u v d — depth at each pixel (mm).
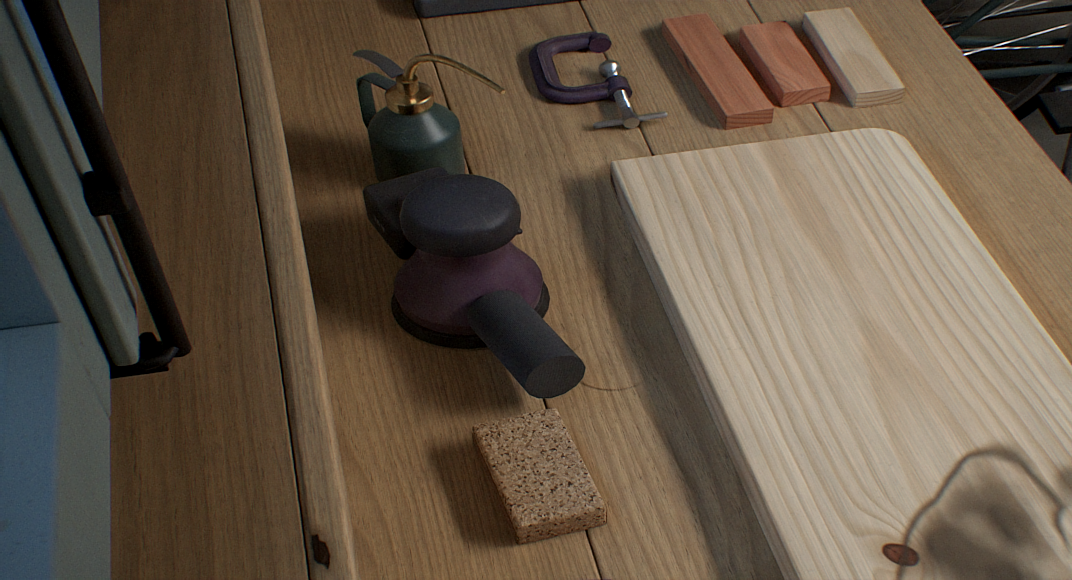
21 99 597
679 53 1470
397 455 1097
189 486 754
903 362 1105
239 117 996
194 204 927
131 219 701
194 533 731
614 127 1400
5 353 633
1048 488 1012
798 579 964
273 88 1028
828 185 1268
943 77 1443
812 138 1319
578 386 1145
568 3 1568
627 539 1032
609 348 1175
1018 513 996
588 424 1115
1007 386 1084
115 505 746
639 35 1518
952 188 1314
